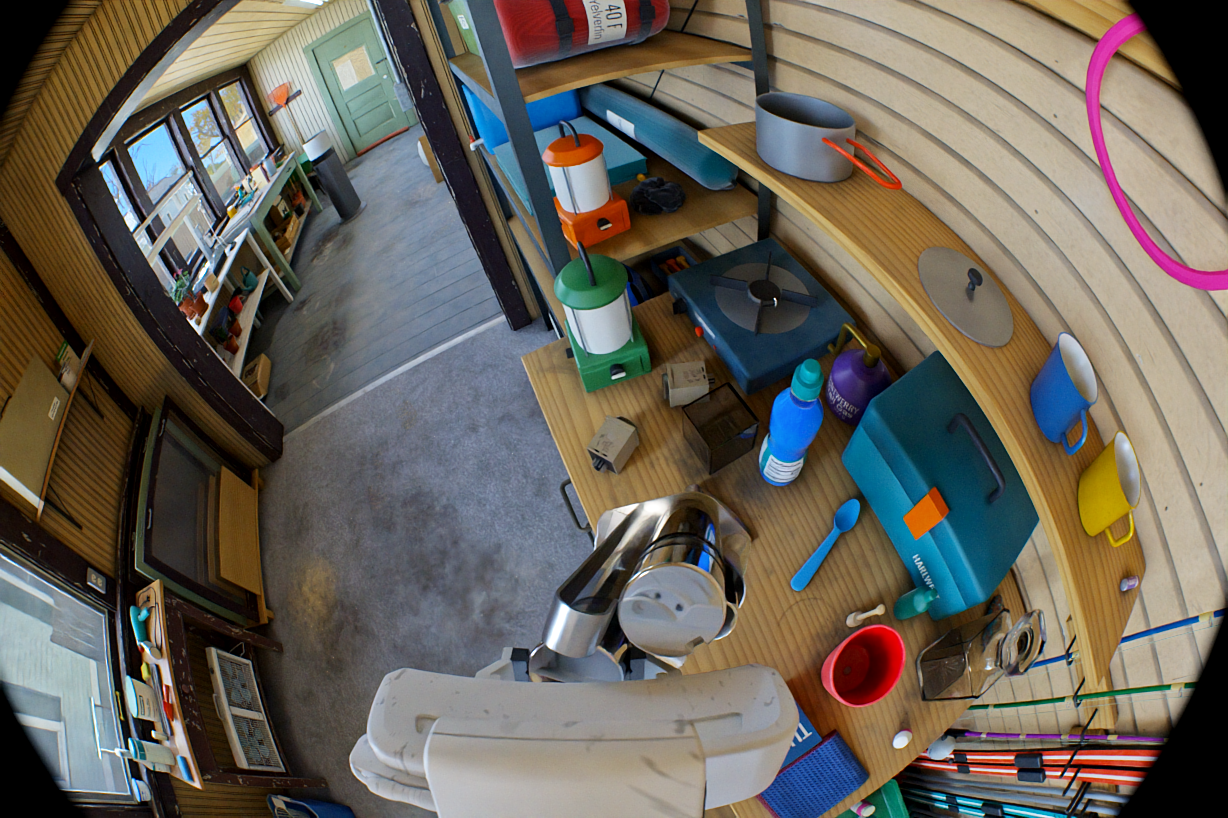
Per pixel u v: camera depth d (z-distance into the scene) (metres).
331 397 2.123
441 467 1.762
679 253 1.260
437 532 1.607
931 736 0.313
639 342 0.711
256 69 2.626
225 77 2.009
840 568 0.524
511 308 1.981
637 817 0.062
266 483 1.902
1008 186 0.256
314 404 2.128
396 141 4.446
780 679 0.170
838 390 0.609
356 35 3.171
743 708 0.157
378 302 2.474
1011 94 0.160
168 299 1.147
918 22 0.217
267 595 1.530
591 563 0.273
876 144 0.465
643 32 0.566
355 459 1.867
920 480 0.420
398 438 1.883
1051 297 0.254
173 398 1.336
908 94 0.336
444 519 1.633
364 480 1.795
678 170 0.922
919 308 0.347
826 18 0.362
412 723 0.142
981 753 0.318
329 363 2.280
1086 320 0.197
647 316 0.826
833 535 0.542
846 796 0.306
